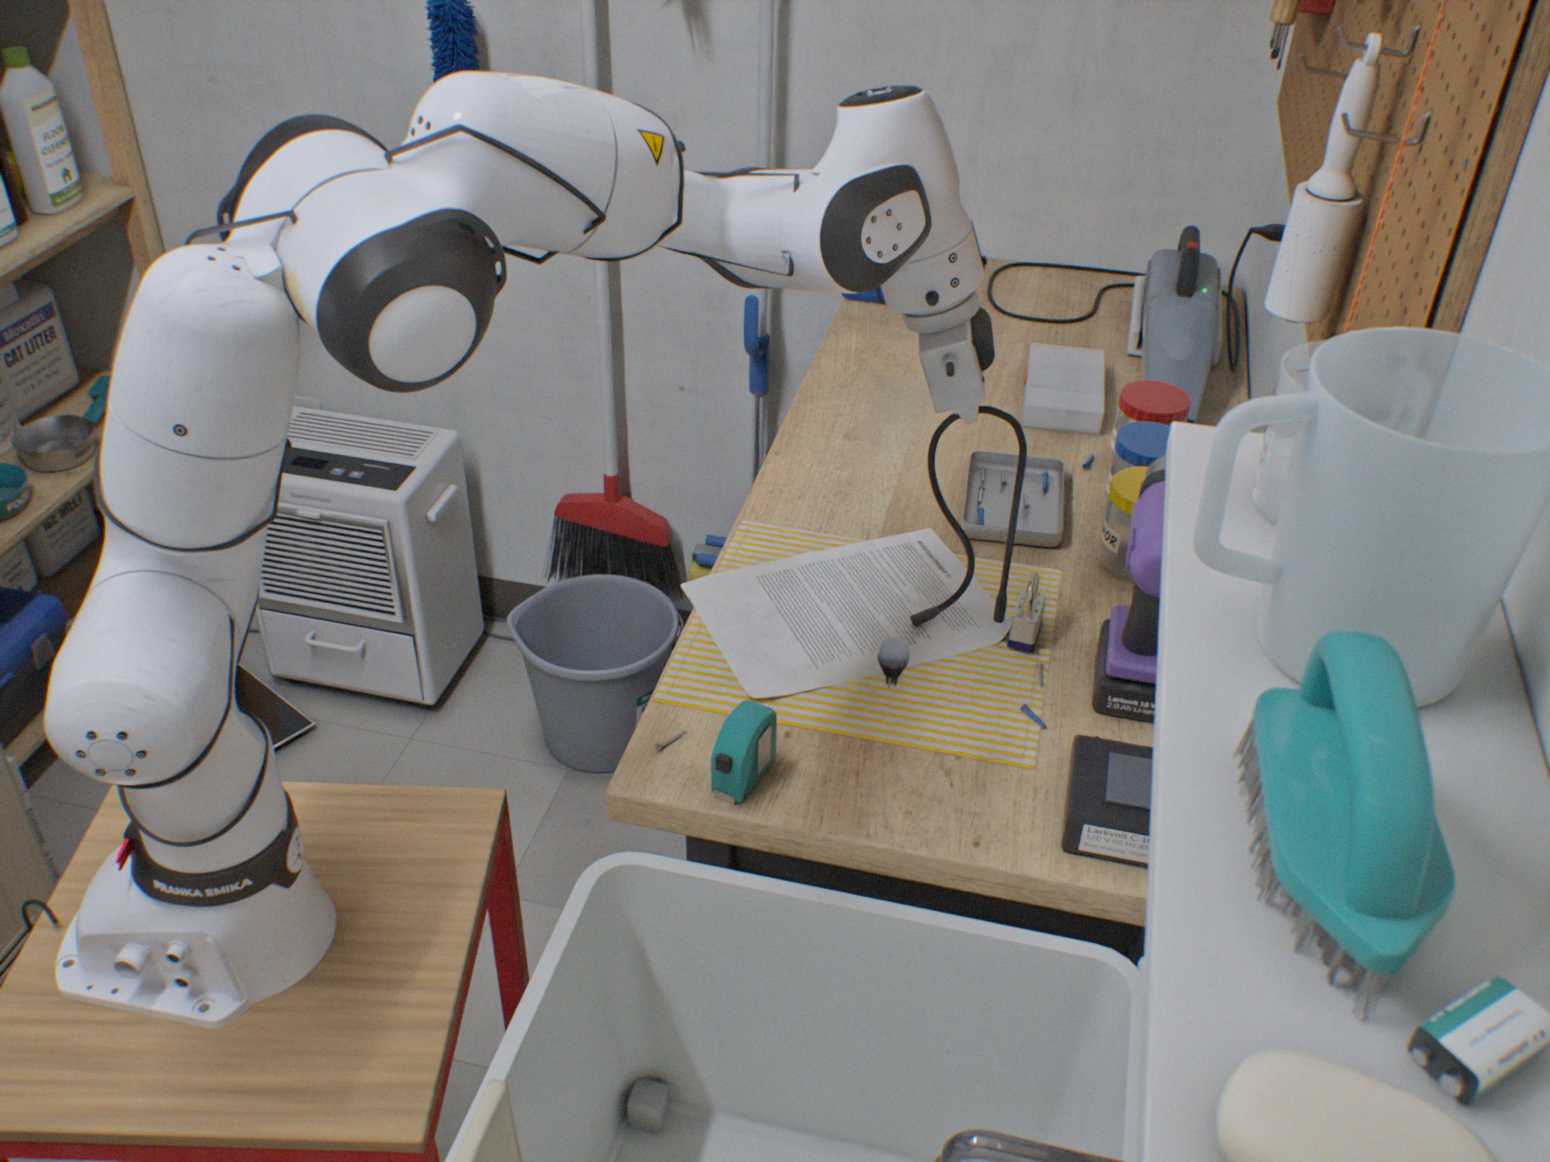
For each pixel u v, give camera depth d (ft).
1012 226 7.133
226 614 3.336
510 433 8.622
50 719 3.035
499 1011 7.003
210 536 3.044
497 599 9.417
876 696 4.463
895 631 4.727
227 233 3.047
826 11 6.751
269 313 2.842
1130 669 4.286
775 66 6.959
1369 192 3.794
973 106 6.840
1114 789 3.932
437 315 2.776
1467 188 2.787
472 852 4.295
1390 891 1.667
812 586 4.918
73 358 9.117
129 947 3.742
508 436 8.639
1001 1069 4.151
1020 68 6.687
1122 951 7.387
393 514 7.819
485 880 4.227
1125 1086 3.528
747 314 7.325
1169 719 2.142
